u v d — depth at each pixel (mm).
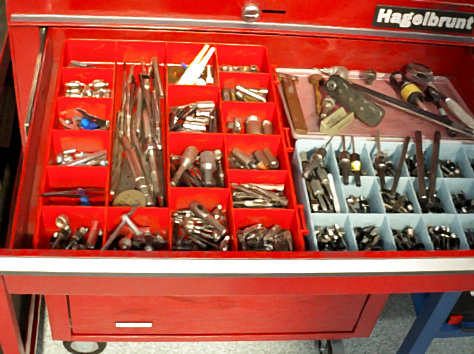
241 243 731
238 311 1426
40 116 829
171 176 806
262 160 819
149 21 904
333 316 1472
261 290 718
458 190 829
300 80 965
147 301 1374
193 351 1643
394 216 765
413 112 887
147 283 693
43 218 724
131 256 654
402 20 937
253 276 673
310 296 1409
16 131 1370
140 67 941
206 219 745
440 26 948
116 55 899
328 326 1500
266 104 865
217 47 937
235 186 783
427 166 856
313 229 734
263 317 1450
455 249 772
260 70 965
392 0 918
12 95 1438
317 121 910
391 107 948
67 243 716
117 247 728
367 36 941
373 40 960
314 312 1454
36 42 918
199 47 935
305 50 961
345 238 762
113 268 650
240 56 952
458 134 927
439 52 981
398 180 793
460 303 1498
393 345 1714
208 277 694
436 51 979
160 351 1633
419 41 950
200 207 761
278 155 837
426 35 960
